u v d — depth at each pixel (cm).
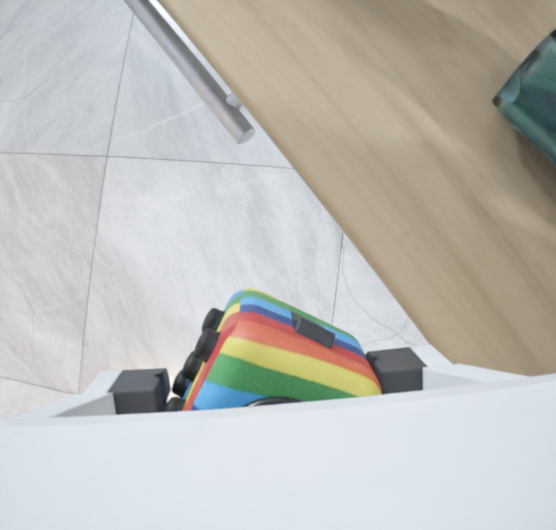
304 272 93.8
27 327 103.7
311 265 93.6
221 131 97.6
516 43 17.0
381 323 91.0
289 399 9.1
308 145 18.2
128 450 5.9
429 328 17.2
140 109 100.9
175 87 99.7
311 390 9.7
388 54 17.8
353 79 18.0
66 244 102.7
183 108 99.2
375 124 17.8
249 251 95.7
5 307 105.0
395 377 10.5
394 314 90.7
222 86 97.9
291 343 9.8
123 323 99.7
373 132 17.8
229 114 28.1
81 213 102.3
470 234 17.1
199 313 97.0
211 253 97.0
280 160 95.4
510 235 16.8
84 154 102.8
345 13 18.1
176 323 97.8
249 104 18.7
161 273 98.7
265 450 5.8
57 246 103.1
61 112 104.3
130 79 101.6
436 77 17.5
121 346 99.6
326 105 18.1
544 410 6.0
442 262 17.2
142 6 29.4
